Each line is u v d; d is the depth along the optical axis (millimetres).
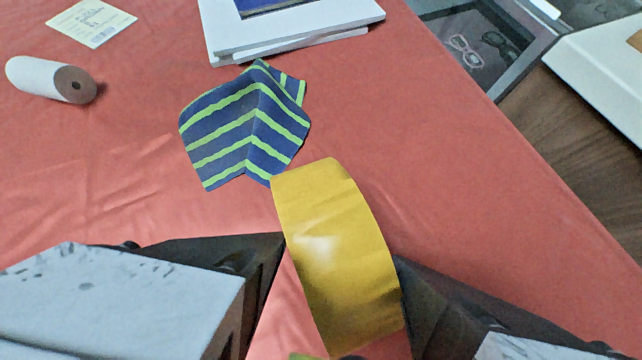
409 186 219
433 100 262
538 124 295
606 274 187
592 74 226
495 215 207
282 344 169
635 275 187
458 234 201
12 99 264
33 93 246
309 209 98
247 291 53
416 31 311
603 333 171
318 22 286
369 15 291
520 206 211
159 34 310
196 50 297
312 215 96
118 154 235
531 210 209
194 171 226
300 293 182
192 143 236
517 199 214
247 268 58
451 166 228
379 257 91
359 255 90
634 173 230
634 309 177
